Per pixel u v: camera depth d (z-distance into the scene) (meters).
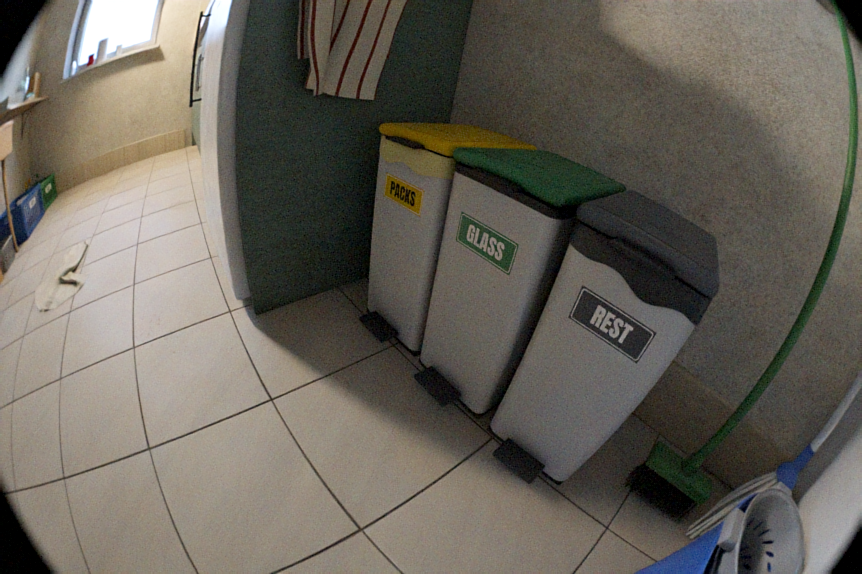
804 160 0.260
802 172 0.273
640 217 0.364
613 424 0.399
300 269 0.781
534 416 0.502
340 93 0.566
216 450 0.443
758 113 0.311
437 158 0.510
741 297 0.443
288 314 0.775
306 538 0.368
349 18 0.468
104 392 0.413
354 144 0.705
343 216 0.793
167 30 1.278
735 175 0.396
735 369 0.470
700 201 0.470
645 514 0.446
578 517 0.456
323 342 0.726
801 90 0.203
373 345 0.749
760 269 0.399
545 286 0.476
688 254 0.297
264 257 0.691
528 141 0.712
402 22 0.585
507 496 0.492
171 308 0.685
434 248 0.594
